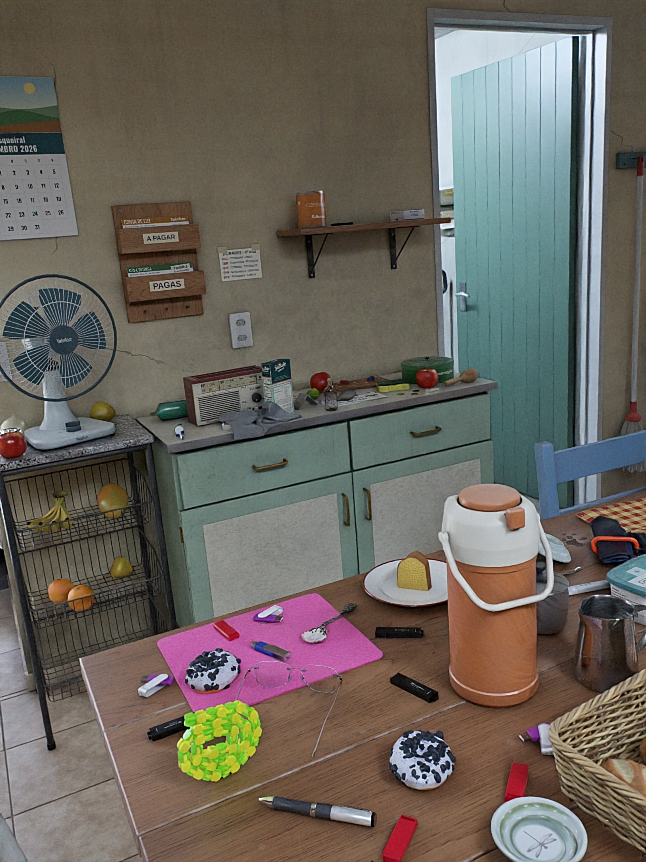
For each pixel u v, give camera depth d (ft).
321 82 8.304
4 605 10.268
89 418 7.475
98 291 7.698
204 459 7.150
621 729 3.008
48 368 7.087
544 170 11.048
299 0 8.020
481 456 8.654
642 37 10.156
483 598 3.216
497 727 3.224
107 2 7.217
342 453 7.817
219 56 7.769
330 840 2.703
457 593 3.302
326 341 8.966
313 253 8.666
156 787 3.030
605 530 4.768
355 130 8.594
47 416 7.168
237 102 7.942
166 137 7.695
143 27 7.398
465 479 8.612
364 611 4.268
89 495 8.076
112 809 6.425
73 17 7.115
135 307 7.859
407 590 4.444
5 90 6.974
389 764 2.977
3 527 7.750
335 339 9.014
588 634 3.394
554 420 11.818
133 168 7.613
